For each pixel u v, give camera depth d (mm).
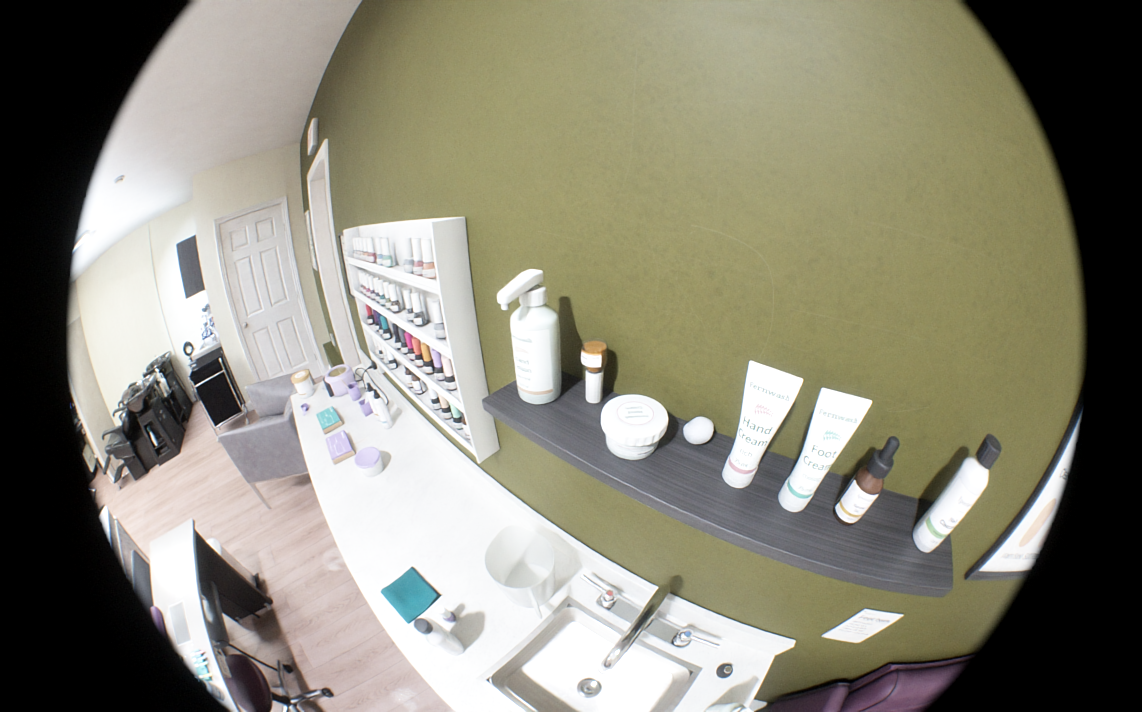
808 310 235
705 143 241
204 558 419
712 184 253
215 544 603
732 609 417
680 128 249
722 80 204
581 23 250
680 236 293
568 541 650
